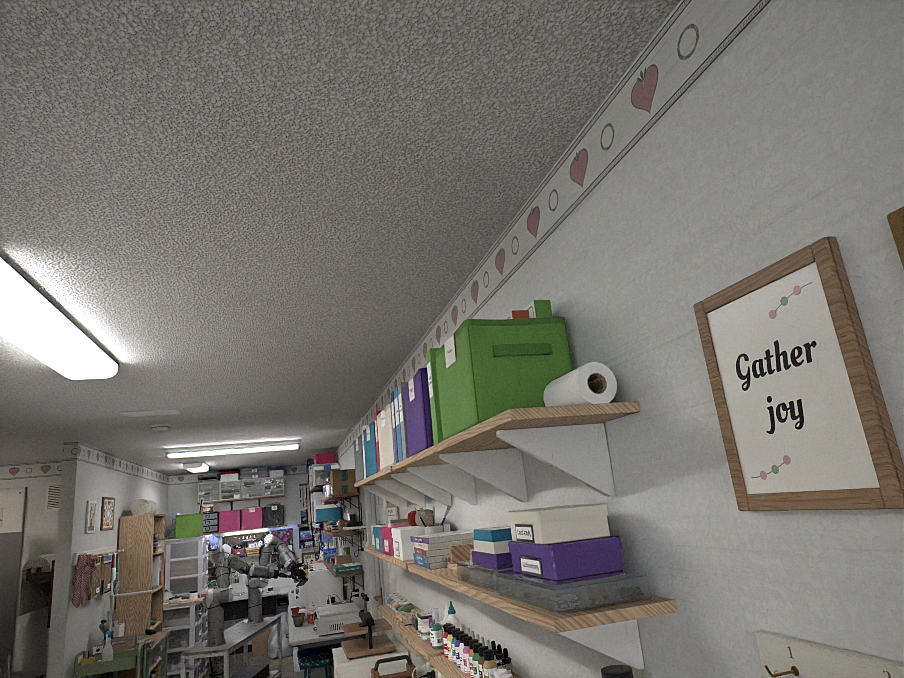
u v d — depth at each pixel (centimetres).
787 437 74.4
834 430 68.0
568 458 114.8
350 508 570.3
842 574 69.0
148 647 472.3
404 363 309.7
